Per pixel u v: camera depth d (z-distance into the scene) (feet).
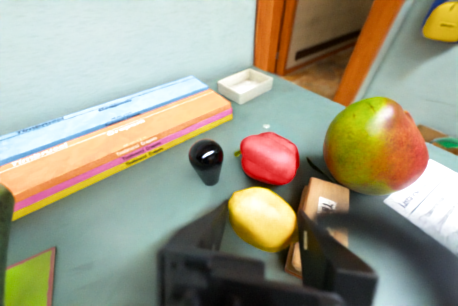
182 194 0.945
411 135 0.634
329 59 10.106
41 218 0.875
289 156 0.823
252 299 0.279
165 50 1.494
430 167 1.015
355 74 4.560
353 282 0.311
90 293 0.672
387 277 0.682
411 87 4.497
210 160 0.791
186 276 0.306
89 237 0.809
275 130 1.275
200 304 0.288
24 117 1.207
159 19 1.352
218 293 0.287
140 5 1.243
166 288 0.355
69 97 1.290
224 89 1.561
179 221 0.848
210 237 0.426
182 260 0.333
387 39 4.140
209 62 1.792
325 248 0.369
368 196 0.911
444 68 3.941
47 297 0.662
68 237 0.811
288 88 1.674
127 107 1.266
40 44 1.072
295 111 1.424
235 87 1.684
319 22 8.318
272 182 0.866
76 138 1.055
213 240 0.454
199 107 1.243
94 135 1.069
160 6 1.312
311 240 0.430
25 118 1.213
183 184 0.987
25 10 0.973
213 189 0.961
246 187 0.965
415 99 4.543
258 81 1.737
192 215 0.866
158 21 1.355
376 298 0.642
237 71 1.952
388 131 0.624
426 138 4.613
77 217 0.874
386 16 3.657
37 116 1.244
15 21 0.974
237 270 0.302
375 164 0.659
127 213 0.881
